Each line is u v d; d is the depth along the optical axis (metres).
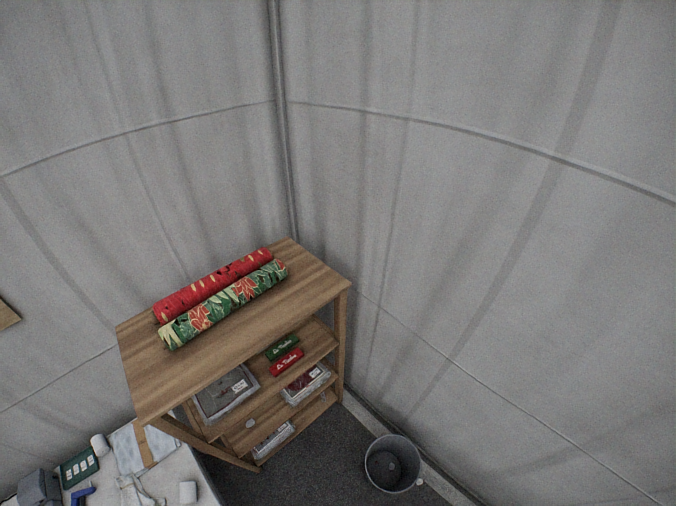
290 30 0.723
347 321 1.388
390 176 0.740
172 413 1.026
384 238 0.883
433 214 0.687
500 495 1.027
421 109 0.567
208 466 1.374
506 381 0.723
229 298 0.783
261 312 0.830
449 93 0.498
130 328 0.750
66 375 0.765
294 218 1.274
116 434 0.904
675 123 0.231
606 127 0.312
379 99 0.637
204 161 0.861
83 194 0.617
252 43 0.752
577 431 0.573
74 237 0.644
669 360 0.339
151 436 0.915
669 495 0.357
